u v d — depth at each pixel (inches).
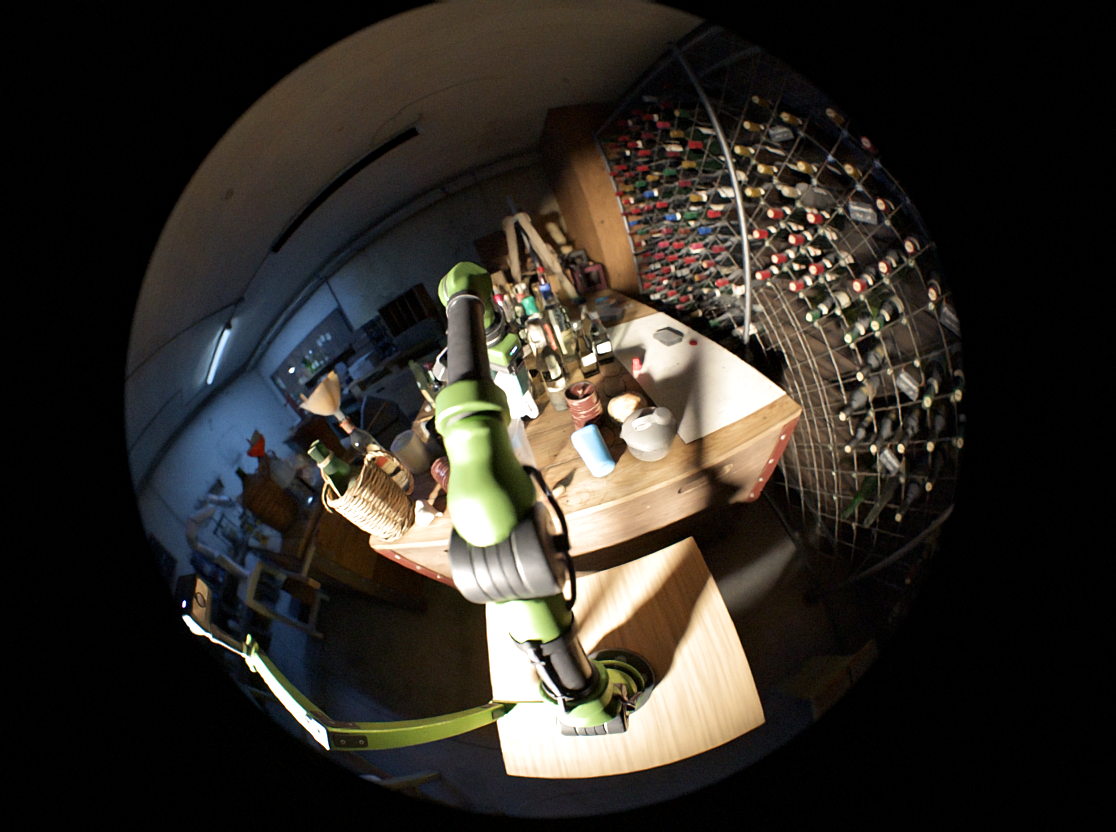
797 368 27.33
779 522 29.91
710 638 10.18
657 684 8.70
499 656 14.05
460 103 20.55
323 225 38.89
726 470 17.80
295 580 16.56
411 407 80.58
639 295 64.56
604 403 25.66
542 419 27.12
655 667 10.07
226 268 15.81
